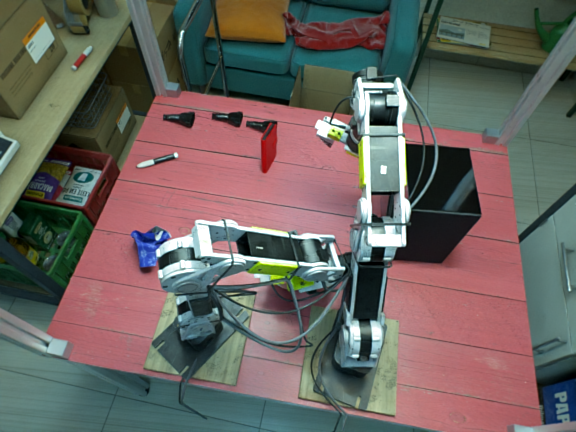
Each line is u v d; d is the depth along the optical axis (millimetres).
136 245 1138
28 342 889
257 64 2116
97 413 1636
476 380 985
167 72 2244
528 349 1025
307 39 2072
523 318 1064
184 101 1414
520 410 954
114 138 2000
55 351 958
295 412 1657
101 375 1247
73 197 1800
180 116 1340
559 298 1351
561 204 1448
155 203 1207
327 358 980
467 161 989
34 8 1303
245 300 1056
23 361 1727
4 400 1651
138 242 1049
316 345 1005
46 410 1637
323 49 2075
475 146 1348
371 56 2089
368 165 698
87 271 1097
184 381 967
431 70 2688
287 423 1637
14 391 1668
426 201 929
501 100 2568
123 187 1232
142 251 1052
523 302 1085
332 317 1040
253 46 2098
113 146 2003
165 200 1213
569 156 2357
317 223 1188
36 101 1374
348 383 954
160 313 1046
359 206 704
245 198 1224
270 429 1625
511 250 1161
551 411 1415
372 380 958
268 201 1221
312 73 1931
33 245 1760
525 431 900
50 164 1878
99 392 1675
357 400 945
